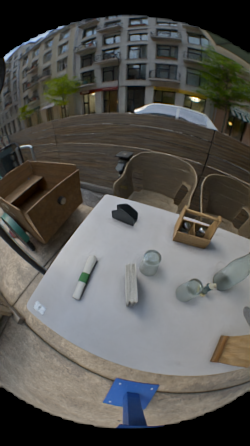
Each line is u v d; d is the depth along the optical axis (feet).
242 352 0.464
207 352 0.852
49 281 1.478
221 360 0.638
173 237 1.965
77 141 4.753
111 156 4.793
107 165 5.179
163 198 3.974
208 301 1.334
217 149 3.055
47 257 4.072
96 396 1.117
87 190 6.607
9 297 2.829
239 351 0.514
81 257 1.759
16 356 1.434
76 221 5.214
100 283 1.533
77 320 1.193
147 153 3.607
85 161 5.417
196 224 1.956
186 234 1.791
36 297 1.297
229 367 0.560
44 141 5.253
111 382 1.580
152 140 3.777
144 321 1.231
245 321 1.004
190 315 1.241
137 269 1.677
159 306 1.350
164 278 1.592
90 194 6.379
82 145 4.833
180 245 1.928
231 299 1.293
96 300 1.385
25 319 2.501
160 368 0.801
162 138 3.599
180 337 1.063
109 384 1.521
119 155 3.587
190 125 2.929
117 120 3.631
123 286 1.521
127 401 0.863
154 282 1.559
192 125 2.902
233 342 0.717
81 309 1.291
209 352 0.844
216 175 3.002
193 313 1.254
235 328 0.982
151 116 3.182
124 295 1.445
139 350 0.986
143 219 2.260
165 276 1.610
